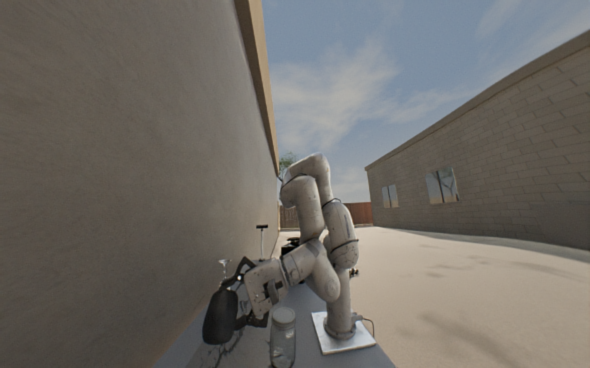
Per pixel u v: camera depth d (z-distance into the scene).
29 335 0.174
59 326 0.193
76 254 0.216
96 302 0.239
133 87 0.348
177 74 0.529
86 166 0.241
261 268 0.344
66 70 0.203
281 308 0.406
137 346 0.312
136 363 0.300
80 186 0.230
